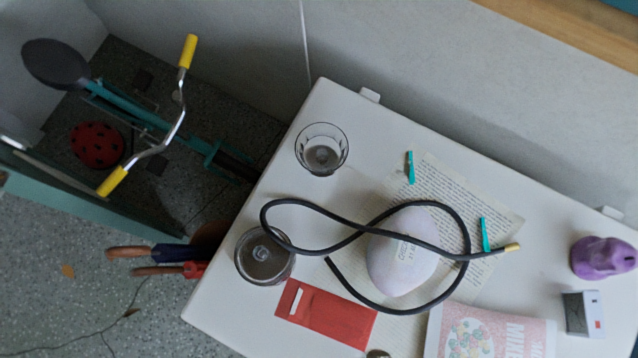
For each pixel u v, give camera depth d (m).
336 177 0.982
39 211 1.832
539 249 0.941
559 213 0.958
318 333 0.905
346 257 0.940
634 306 0.912
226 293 0.926
